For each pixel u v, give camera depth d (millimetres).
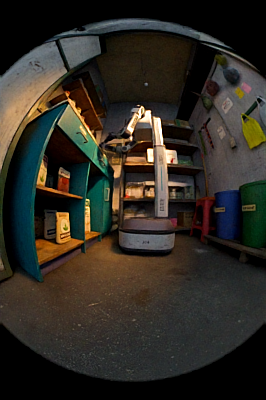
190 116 1522
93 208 1003
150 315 182
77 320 126
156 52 531
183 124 1552
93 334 93
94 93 956
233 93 320
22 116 167
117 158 1925
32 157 277
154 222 709
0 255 120
